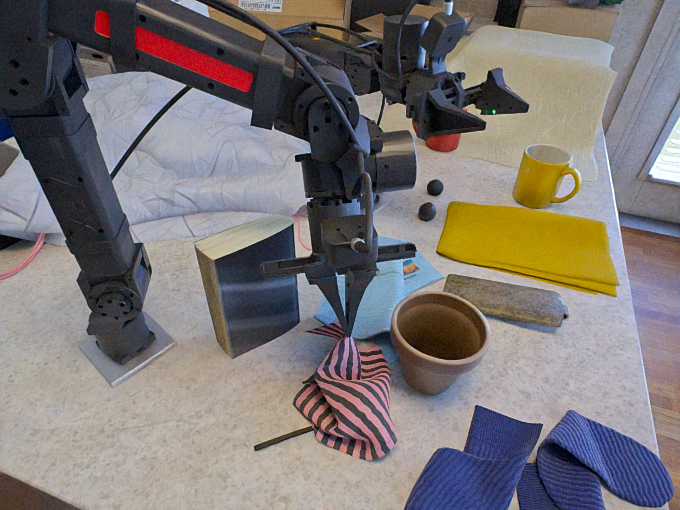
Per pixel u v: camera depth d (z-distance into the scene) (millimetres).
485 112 655
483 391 582
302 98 400
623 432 544
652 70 1959
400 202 907
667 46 1892
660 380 1687
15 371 589
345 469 503
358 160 420
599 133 1168
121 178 854
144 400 561
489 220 843
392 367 606
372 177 460
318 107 398
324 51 764
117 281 517
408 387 584
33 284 709
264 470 500
